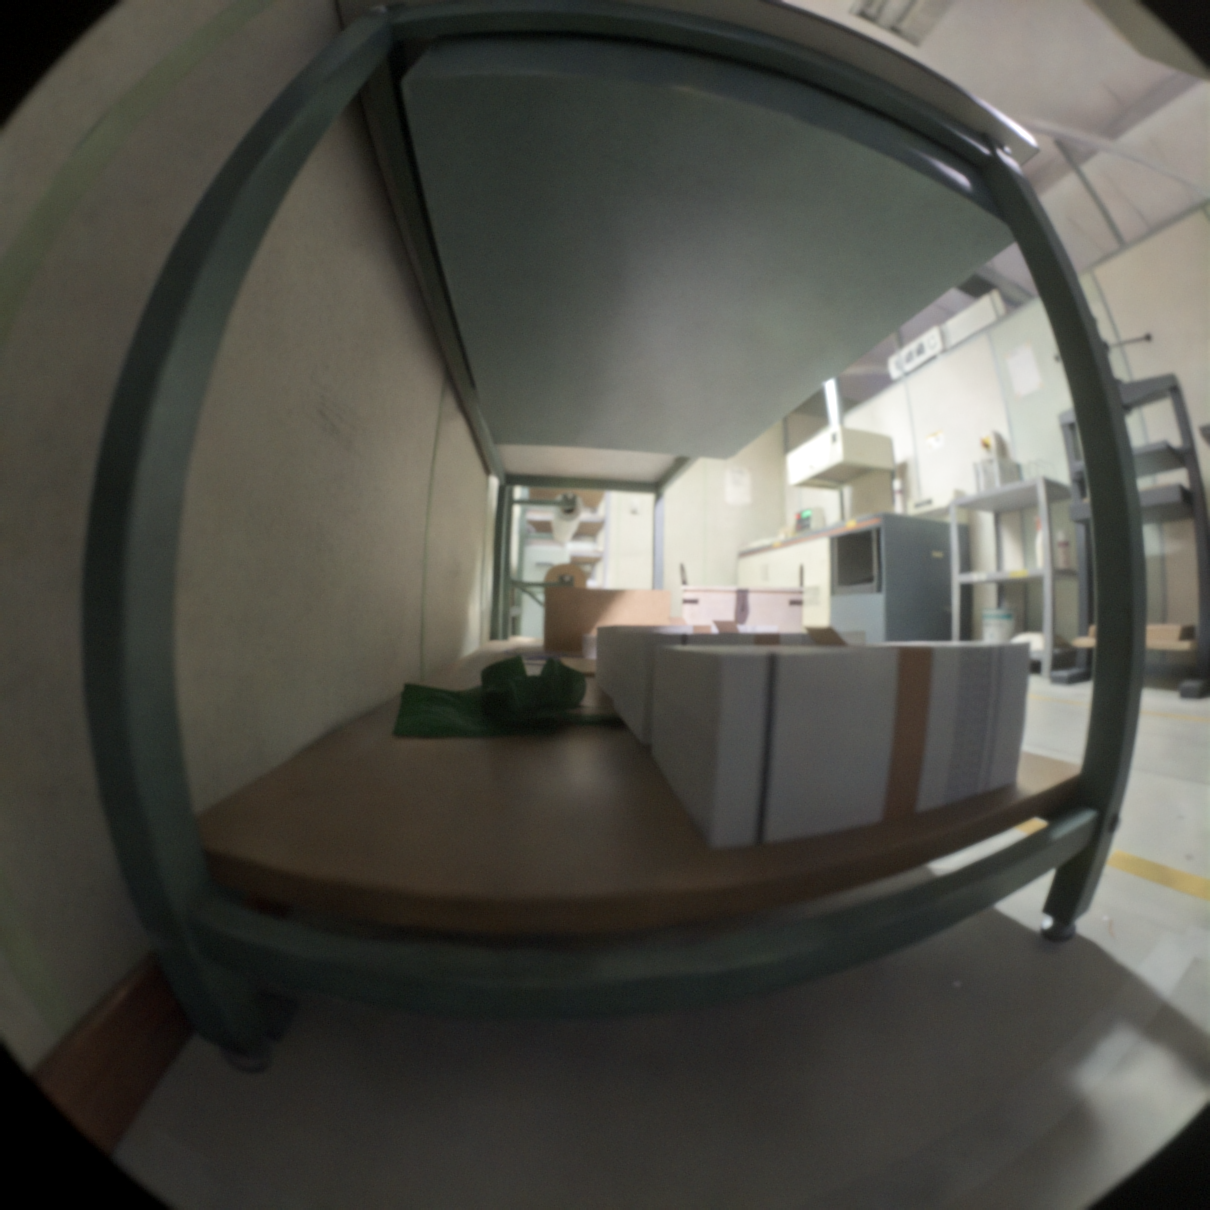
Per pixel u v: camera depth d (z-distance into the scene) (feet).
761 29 0.684
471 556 4.974
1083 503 4.286
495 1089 0.535
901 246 1.203
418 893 0.578
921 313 11.038
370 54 0.534
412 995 0.460
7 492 0.245
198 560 0.812
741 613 5.613
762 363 2.227
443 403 3.156
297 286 1.029
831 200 1.071
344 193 1.090
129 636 0.409
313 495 1.411
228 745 0.897
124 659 0.396
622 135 0.903
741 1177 0.318
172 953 0.356
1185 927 0.401
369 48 0.513
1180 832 0.839
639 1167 0.361
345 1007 0.666
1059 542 5.597
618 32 0.675
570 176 1.064
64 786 0.334
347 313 1.420
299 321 1.102
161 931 0.350
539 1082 0.573
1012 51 2.018
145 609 0.446
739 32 0.670
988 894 0.632
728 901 0.657
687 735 0.997
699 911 0.648
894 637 7.663
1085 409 0.831
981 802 0.826
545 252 1.434
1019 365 6.448
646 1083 0.586
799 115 0.785
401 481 2.417
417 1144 0.343
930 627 7.828
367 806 0.846
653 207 1.205
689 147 0.939
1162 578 3.923
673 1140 0.428
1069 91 2.105
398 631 2.487
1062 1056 0.316
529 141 0.910
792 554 11.089
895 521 7.782
